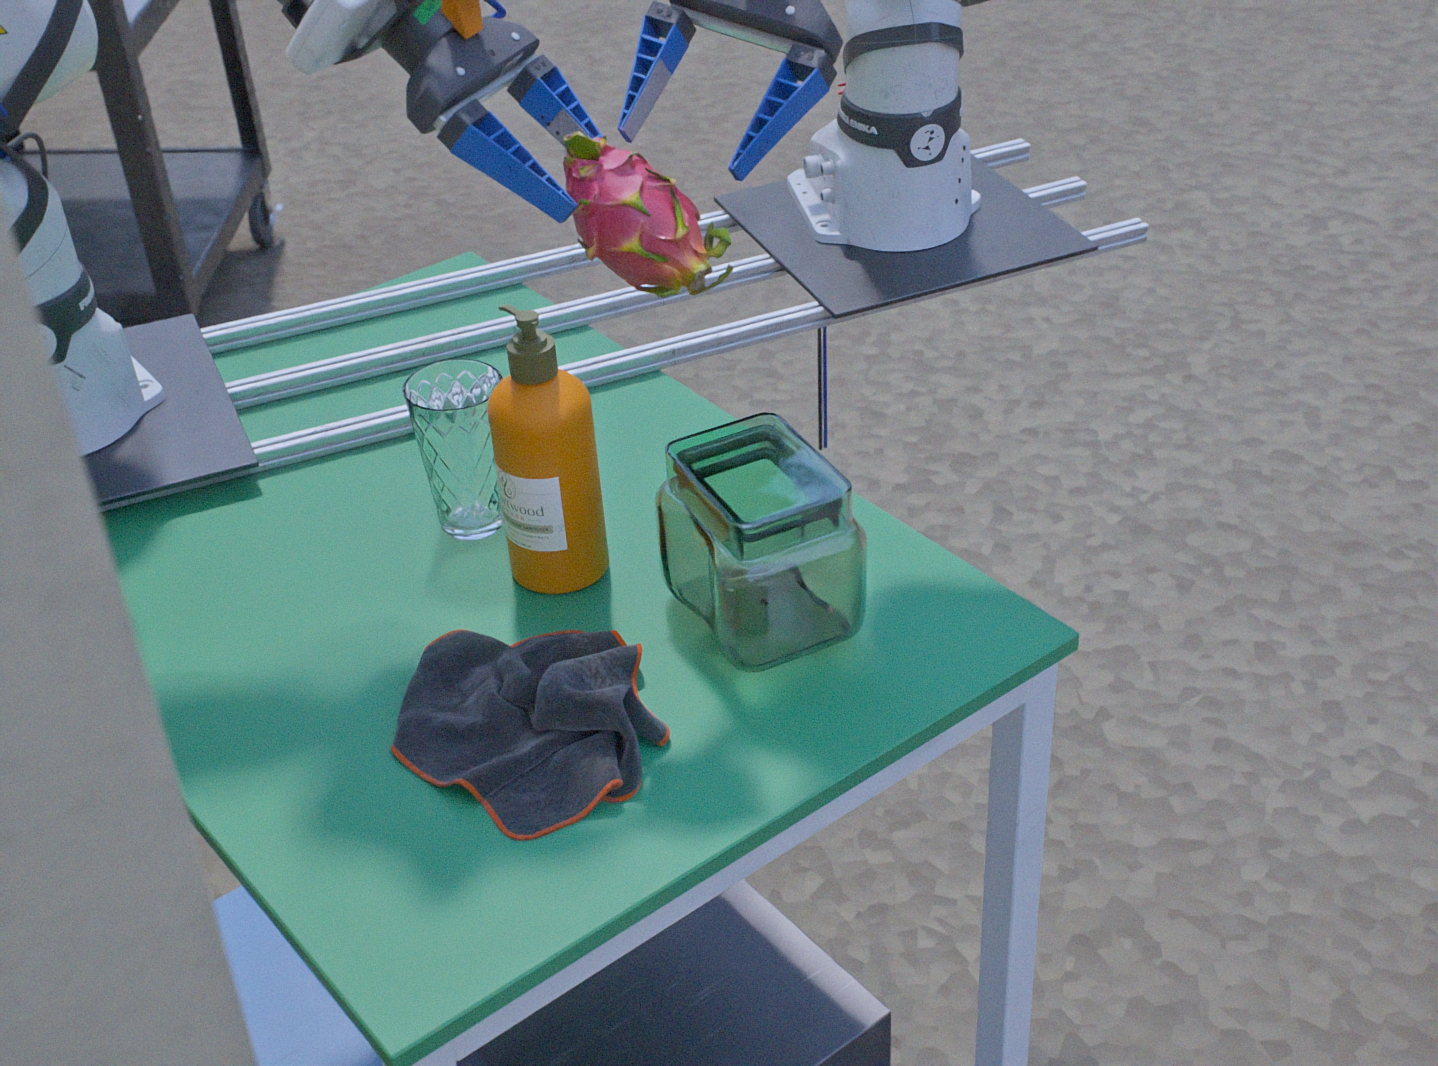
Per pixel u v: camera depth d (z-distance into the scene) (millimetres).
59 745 537
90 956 580
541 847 1222
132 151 3227
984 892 1555
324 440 1618
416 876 1206
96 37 1502
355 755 1304
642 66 1251
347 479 1595
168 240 3325
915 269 1811
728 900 1757
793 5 1199
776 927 1727
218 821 1257
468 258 1929
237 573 1489
